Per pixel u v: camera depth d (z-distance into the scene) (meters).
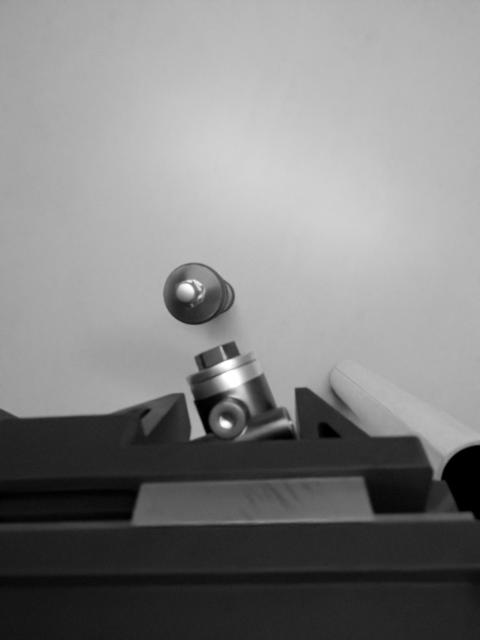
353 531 0.063
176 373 0.445
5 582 0.063
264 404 0.126
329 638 0.055
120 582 0.062
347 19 0.425
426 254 0.435
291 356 0.442
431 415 0.234
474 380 0.441
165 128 0.432
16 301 0.443
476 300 0.437
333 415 0.119
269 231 0.436
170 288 0.212
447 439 0.202
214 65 0.429
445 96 0.427
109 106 0.432
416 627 0.055
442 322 0.438
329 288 0.438
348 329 0.440
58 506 0.083
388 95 0.428
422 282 0.436
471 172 0.430
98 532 0.066
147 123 0.432
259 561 0.060
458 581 0.059
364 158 0.431
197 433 0.448
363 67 0.427
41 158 0.435
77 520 0.083
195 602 0.060
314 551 0.061
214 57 0.428
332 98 0.429
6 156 0.436
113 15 0.427
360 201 0.433
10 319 0.444
